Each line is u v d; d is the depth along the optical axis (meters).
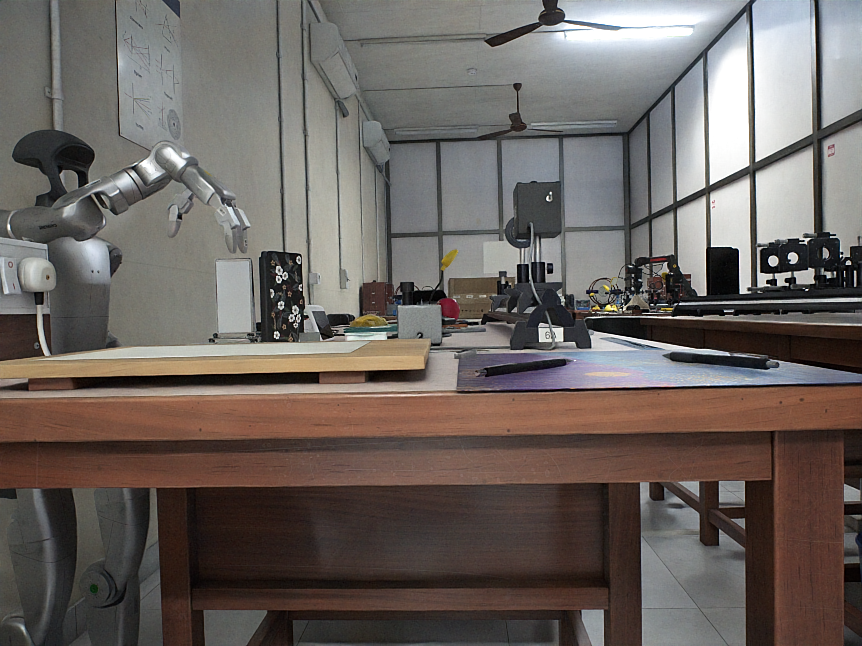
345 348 0.636
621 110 8.461
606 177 9.596
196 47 2.775
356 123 7.102
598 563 1.106
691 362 0.621
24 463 0.516
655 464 0.492
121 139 2.140
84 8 1.937
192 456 0.509
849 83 4.104
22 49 1.654
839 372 0.515
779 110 5.024
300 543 1.130
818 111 4.451
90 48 1.966
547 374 0.559
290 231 4.251
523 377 0.540
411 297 1.113
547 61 6.707
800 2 4.662
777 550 0.486
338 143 5.898
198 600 1.107
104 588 1.336
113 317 2.068
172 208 1.098
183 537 1.099
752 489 0.523
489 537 1.114
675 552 2.340
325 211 5.368
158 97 2.405
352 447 0.503
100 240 1.318
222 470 0.508
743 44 5.624
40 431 0.485
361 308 7.152
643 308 4.646
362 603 1.093
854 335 1.473
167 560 1.101
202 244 2.798
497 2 5.377
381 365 0.523
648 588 2.049
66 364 0.526
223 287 1.129
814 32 4.447
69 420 0.484
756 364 0.545
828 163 4.370
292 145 4.351
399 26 5.790
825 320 1.859
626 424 0.464
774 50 5.073
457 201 9.712
